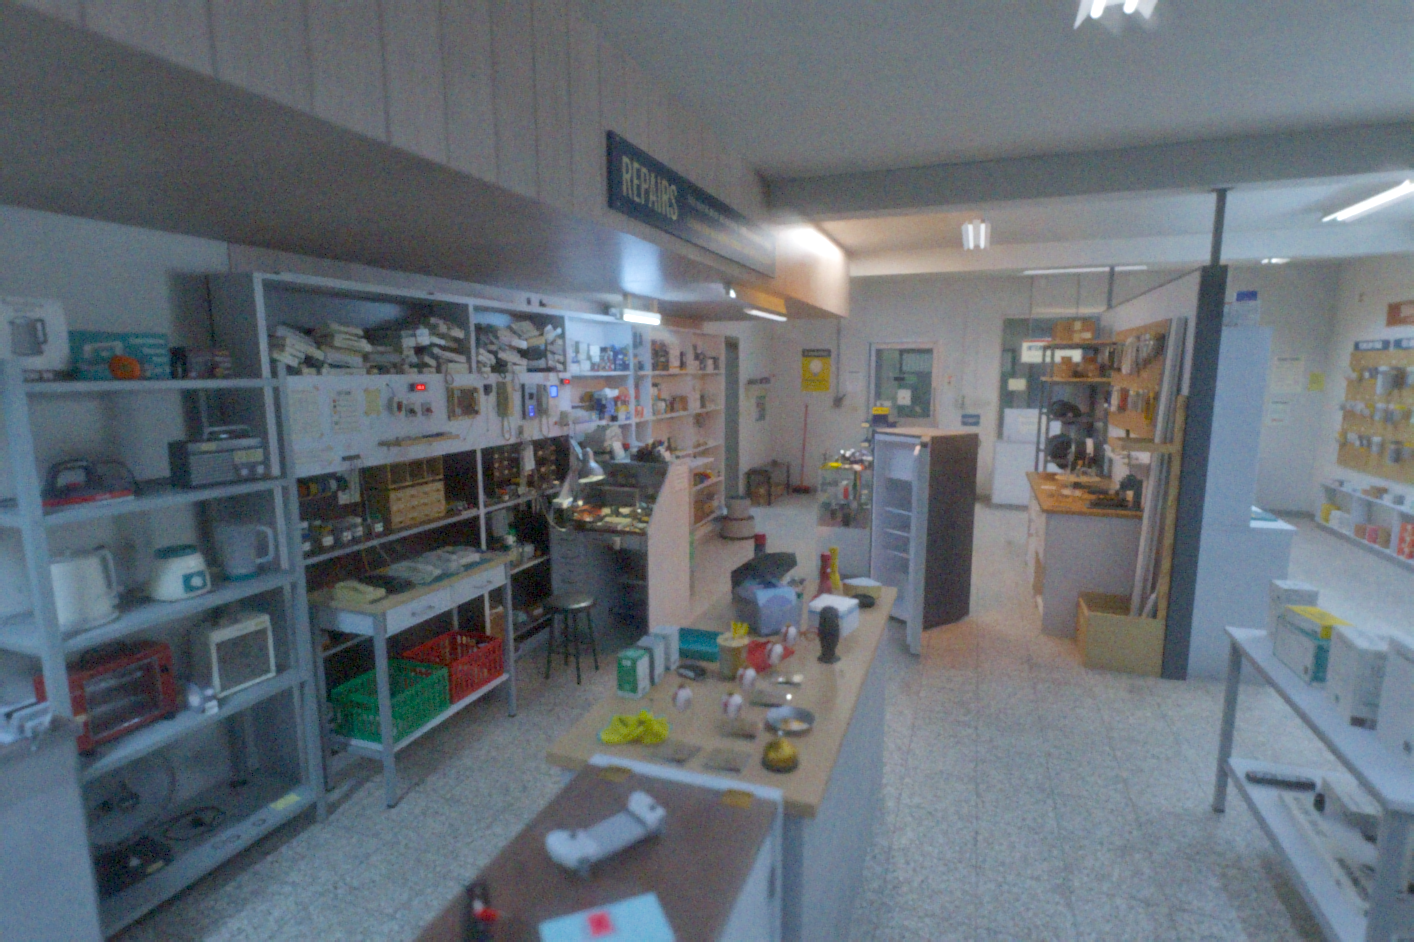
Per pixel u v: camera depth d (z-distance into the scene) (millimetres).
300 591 2728
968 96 3067
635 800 1405
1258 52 2646
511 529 4497
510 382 4197
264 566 2926
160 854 2420
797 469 10606
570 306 5292
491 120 1944
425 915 2386
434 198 2156
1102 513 4633
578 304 5396
